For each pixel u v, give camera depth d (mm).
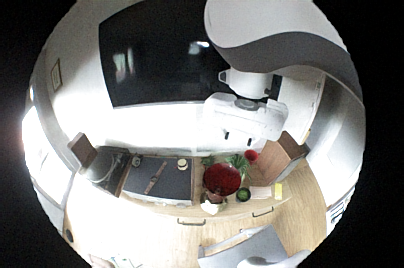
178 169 583
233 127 246
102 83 481
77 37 205
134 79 431
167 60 387
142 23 270
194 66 403
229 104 210
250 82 152
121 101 498
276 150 482
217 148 774
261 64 51
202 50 360
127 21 247
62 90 433
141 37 313
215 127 662
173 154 805
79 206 586
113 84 436
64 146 824
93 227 451
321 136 857
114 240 449
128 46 330
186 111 602
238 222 759
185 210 477
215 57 375
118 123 667
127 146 812
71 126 719
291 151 404
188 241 633
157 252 485
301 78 73
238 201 464
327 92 719
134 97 487
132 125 673
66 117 638
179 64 398
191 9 245
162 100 499
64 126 733
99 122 667
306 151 1325
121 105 513
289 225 494
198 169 706
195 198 538
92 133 752
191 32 314
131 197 512
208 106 244
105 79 413
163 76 429
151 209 468
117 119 646
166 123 655
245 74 150
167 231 717
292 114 568
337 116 477
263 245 235
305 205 586
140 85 451
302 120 588
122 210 827
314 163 936
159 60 385
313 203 522
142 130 696
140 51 353
